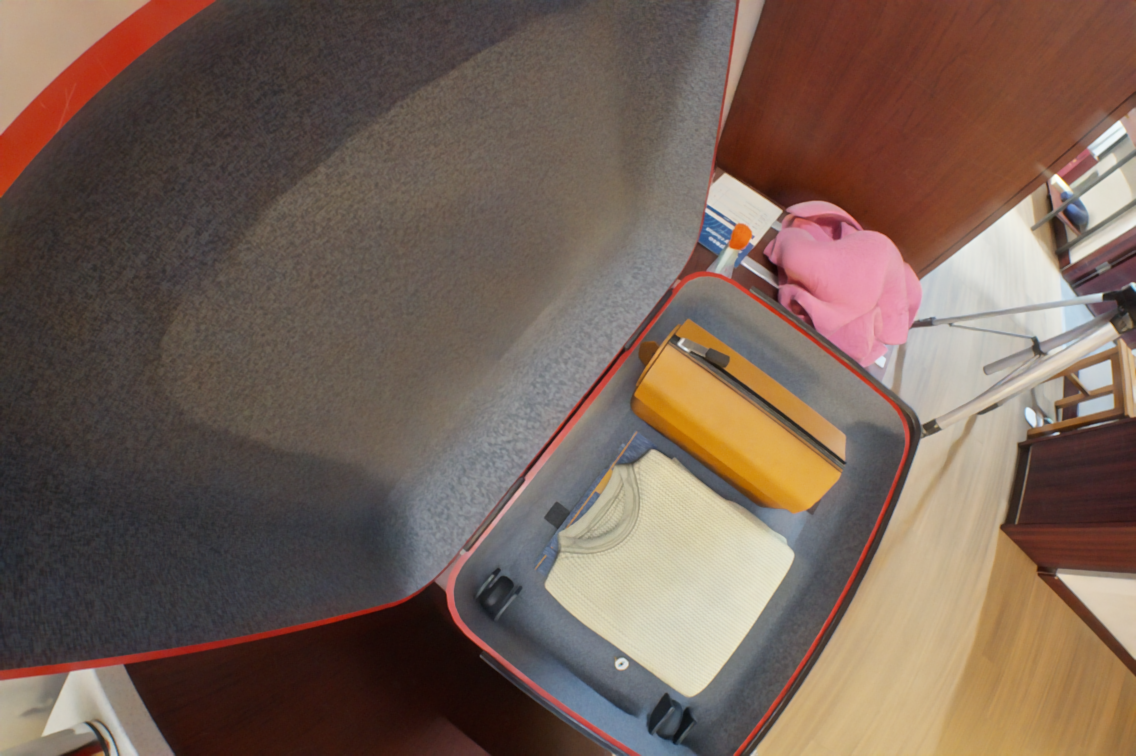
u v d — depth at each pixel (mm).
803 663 302
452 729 334
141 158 77
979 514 891
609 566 375
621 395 491
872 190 579
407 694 341
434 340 283
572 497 456
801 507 352
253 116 104
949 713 680
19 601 52
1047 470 781
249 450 183
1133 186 824
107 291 87
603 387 403
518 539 436
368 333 224
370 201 175
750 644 384
